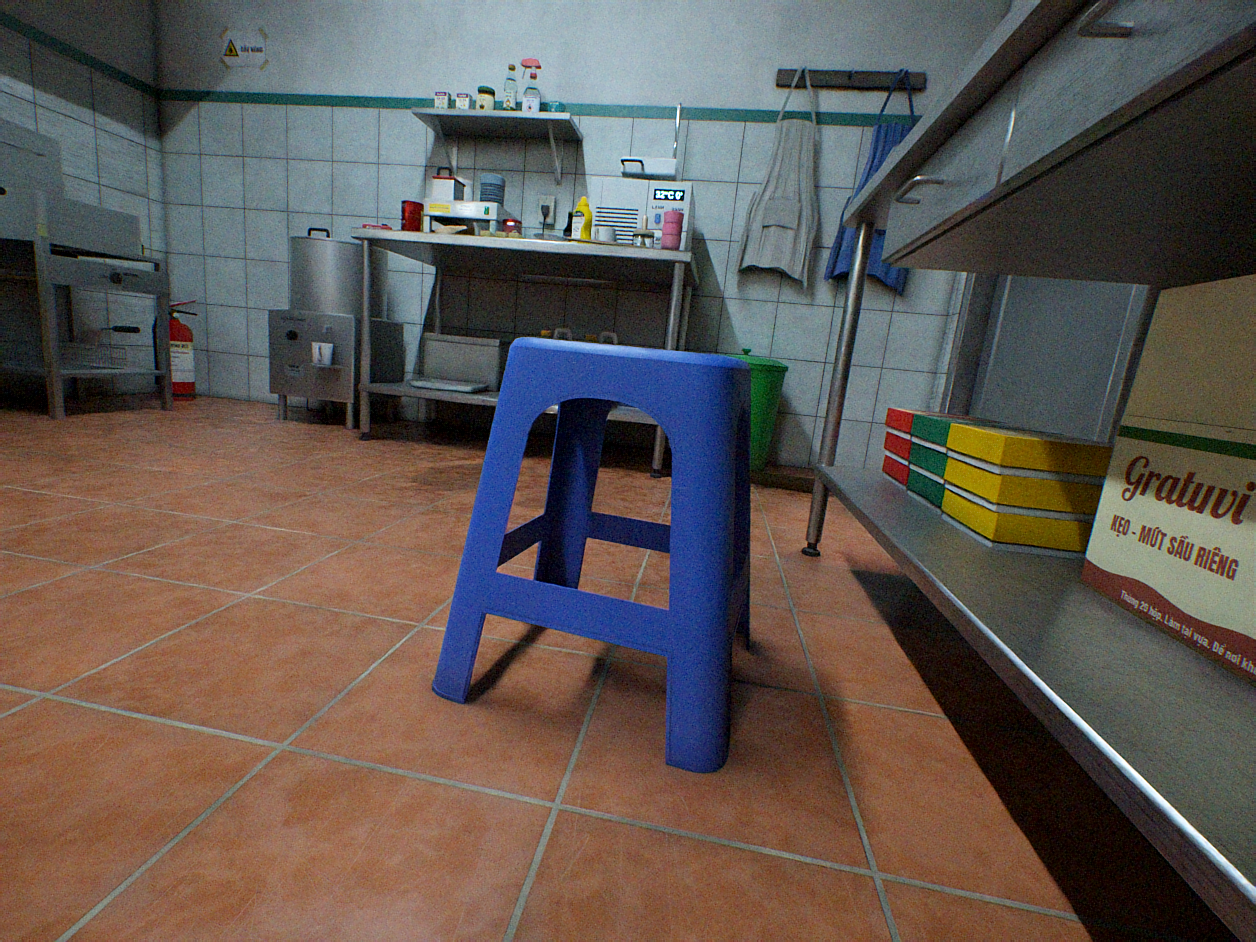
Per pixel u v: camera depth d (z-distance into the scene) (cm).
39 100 251.9
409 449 231.2
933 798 64.0
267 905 45.1
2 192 168.0
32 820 50.5
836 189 257.8
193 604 90.8
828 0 246.7
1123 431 65.6
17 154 240.1
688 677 64.3
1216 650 50.8
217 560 108.0
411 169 287.4
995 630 53.3
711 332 277.3
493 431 70.9
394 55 280.2
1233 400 52.3
